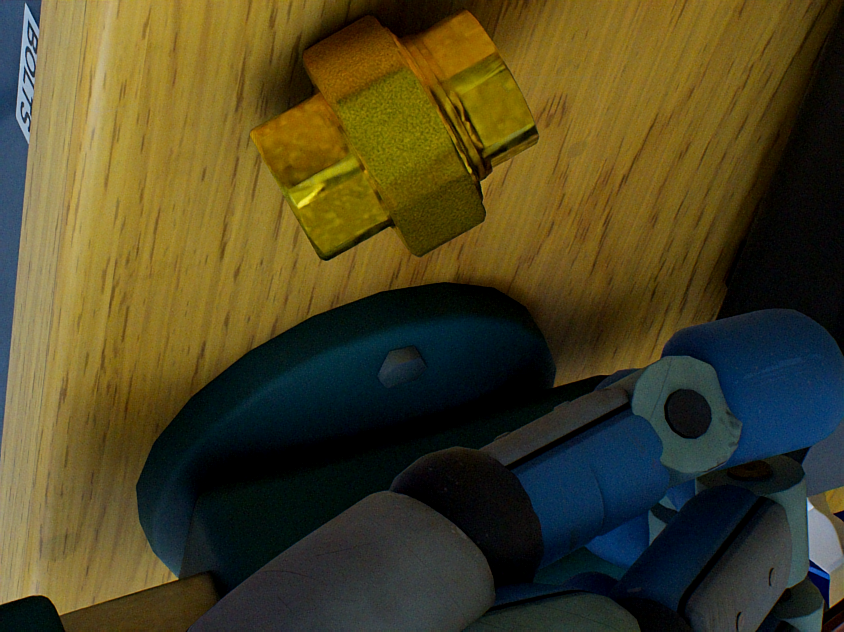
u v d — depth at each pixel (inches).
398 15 18.17
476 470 9.20
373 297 21.41
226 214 19.37
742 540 9.65
